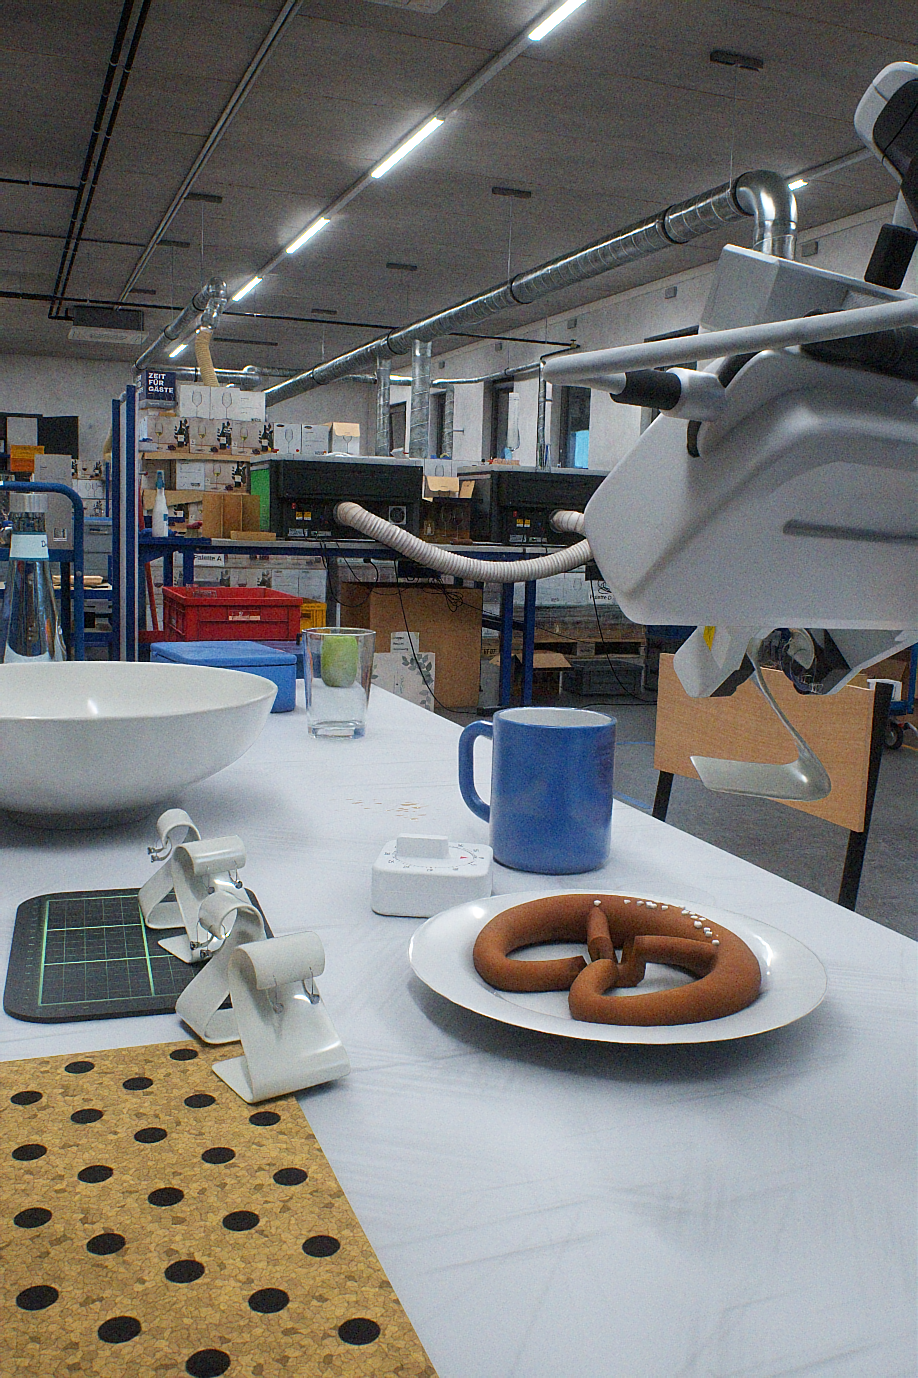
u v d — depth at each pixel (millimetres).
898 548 321
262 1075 442
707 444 278
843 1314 335
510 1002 515
